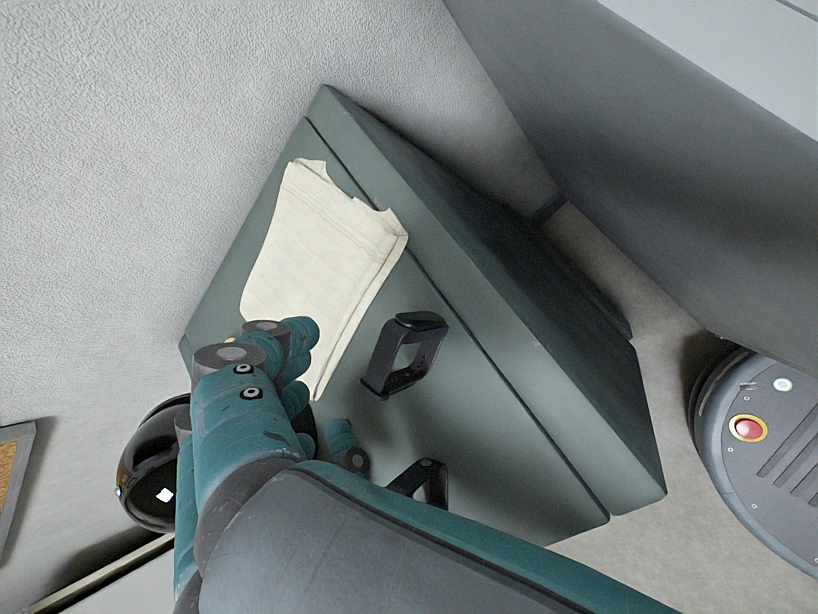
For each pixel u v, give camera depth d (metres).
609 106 0.183
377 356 0.186
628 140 0.201
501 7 0.194
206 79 0.241
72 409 0.451
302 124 0.299
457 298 0.220
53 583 1.106
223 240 0.366
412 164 0.302
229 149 0.291
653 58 0.120
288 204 0.296
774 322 0.261
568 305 0.370
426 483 0.239
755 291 0.238
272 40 0.245
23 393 0.380
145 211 0.293
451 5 0.274
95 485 0.683
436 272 0.228
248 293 0.329
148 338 0.424
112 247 0.302
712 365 0.676
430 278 0.238
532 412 0.199
